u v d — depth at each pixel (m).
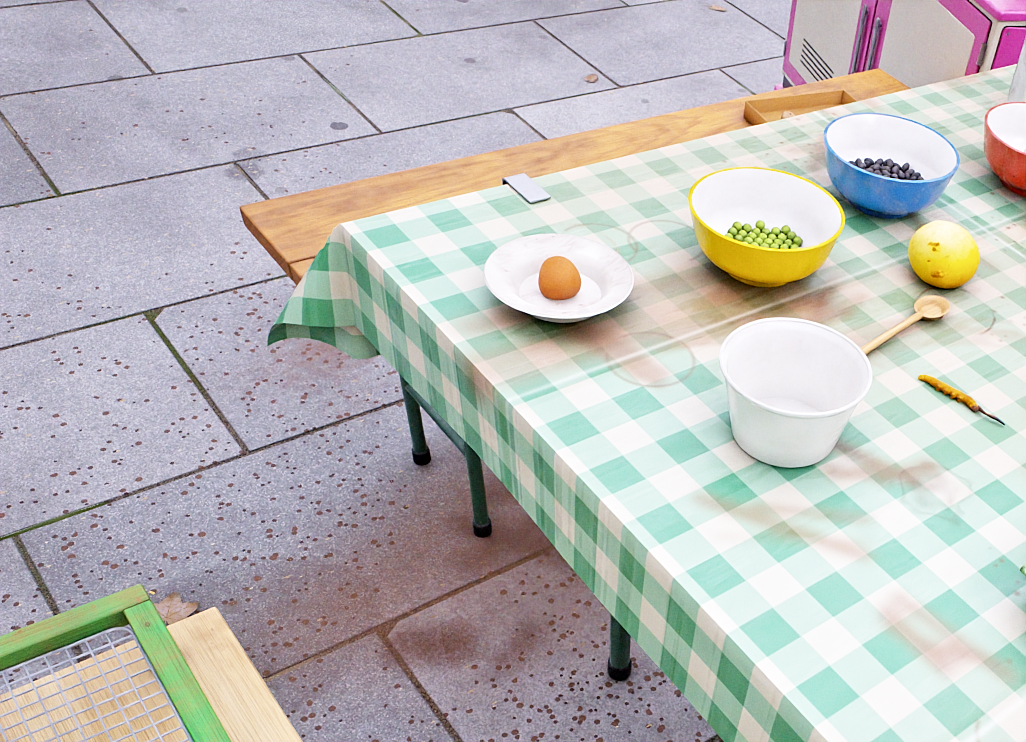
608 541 0.604
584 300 0.703
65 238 1.744
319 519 1.442
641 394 0.656
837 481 0.635
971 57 1.582
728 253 0.714
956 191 0.909
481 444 0.701
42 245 1.722
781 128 0.930
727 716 0.582
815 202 0.776
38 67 2.078
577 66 2.488
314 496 1.467
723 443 0.639
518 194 0.784
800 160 0.897
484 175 1.282
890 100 1.009
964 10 1.574
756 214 0.791
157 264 1.741
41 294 1.644
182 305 1.683
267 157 2.006
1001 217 0.892
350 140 2.100
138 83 2.102
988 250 0.851
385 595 1.376
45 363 1.547
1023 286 0.823
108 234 1.770
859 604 0.572
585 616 1.411
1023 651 0.570
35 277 1.668
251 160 1.990
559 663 1.353
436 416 1.393
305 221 1.156
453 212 0.754
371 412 1.600
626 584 0.610
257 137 2.046
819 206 0.774
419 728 1.256
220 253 1.788
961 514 0.634
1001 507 0.645
